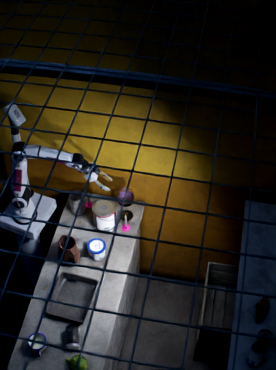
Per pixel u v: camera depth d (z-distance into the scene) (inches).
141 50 111.50
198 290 165.28
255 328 101.06
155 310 160.50
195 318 158.61
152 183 139.51
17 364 112.41
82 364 109.30
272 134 120.34
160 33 107.64
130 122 126.32
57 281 125.09
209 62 110.29
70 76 66.39
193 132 124.71
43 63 67.25
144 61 113.35
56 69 66.33
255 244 114.75
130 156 134.19
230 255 154.50
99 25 108.97
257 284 107.90
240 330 100.83
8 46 116.96
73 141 134.33
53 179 146.01
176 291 165.06
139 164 135.56
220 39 105.81
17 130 128.36
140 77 65.16
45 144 137.01
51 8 107.96
